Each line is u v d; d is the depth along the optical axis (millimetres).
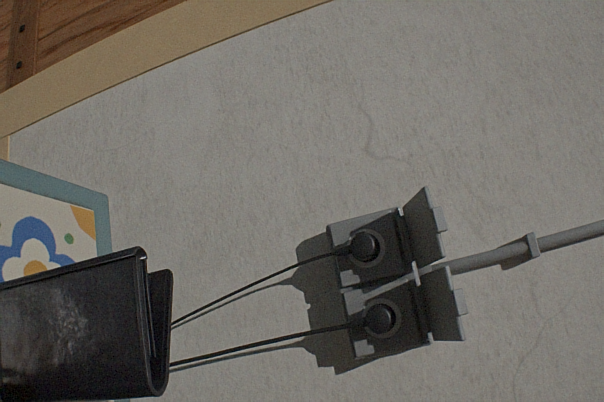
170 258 716
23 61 1046
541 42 594
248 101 728
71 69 877
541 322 527
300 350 620
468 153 600
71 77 872
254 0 761
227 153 720
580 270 523
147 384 207
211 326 670
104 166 799
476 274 567
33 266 292
